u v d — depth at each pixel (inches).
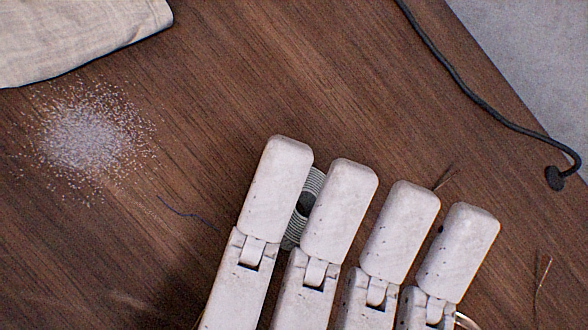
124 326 7.86
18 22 7.82
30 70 7.94
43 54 8.01
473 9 17.33
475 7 17.25
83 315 7.60
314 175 10.26
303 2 12.97
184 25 10.62
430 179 13.17
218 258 9.13
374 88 13.27
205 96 10.26
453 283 5.28
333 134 11.84
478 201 13.95
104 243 8.14
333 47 12.97
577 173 17.67
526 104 18.24
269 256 5.15
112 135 8.88
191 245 8.94
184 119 9.80
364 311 5.15
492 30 17.36
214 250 9.15
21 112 8.17
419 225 5.04
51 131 8.33
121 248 8.26
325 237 5.05
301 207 10.56
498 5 16.70
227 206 9.62
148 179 8.95
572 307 14.59
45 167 8.07
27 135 8.10
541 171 16.37
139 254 8.39
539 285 13.77
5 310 7.08
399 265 5.19
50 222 7.82
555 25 15.93
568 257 15.42
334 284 5.19
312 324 4.95
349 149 11.95
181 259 8.75
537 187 15.89
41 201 7.85
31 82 8.12
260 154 10.48
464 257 5.18
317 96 12.01
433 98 14.55
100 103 8.97
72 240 7.90
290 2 12.70
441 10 16.61
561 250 15.34
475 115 15.43
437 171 13.44
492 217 5.17
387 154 12.61
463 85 15.33
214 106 10.29
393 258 5.16
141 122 9.27
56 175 8.12
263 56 11.53
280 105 11.27
